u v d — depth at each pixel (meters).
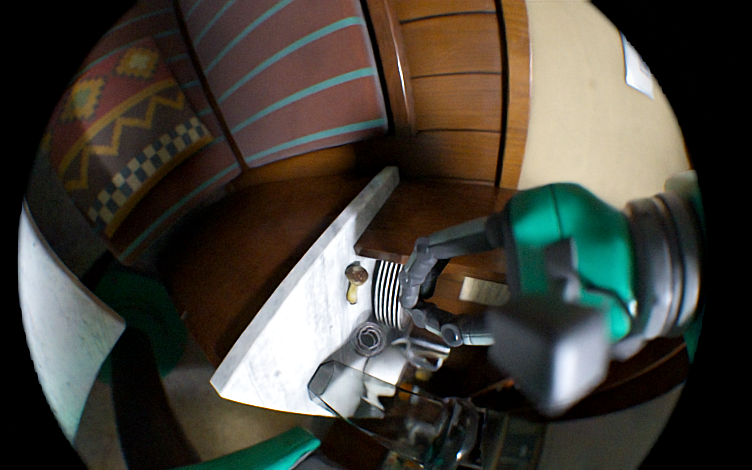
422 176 0.383
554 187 0.058
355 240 0.279
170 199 0.313
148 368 0.312
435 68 0.217
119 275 0.401
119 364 0.252
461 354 0.908
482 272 0.198
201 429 0.715
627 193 0.158
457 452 0.129
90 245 0.303
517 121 0.210
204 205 0.712
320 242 0.239
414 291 0.150
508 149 0.250
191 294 0.261
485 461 2.267
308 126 0.310
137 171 0.196
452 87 0.230
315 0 0.132
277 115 0.307
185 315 0.254
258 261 0.272
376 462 1.572
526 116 0.197
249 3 0.129
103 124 0.105
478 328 0.109
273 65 0.227
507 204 0.074
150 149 0.203
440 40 0.178
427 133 0.311
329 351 0.269
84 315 0.073
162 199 0.297
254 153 0.398
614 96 0.085
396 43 0.174
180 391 0.644
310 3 0.136
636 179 0.131
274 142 0.359
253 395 0.153
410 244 0.250
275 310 0.178
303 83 0.247
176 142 0.245
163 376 0.548
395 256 0.248
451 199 0.303
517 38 0.119
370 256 0.272
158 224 0.300
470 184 0.327
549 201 0.058
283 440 0.286
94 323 0.083
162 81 0.166
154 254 0.548
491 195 0.289
